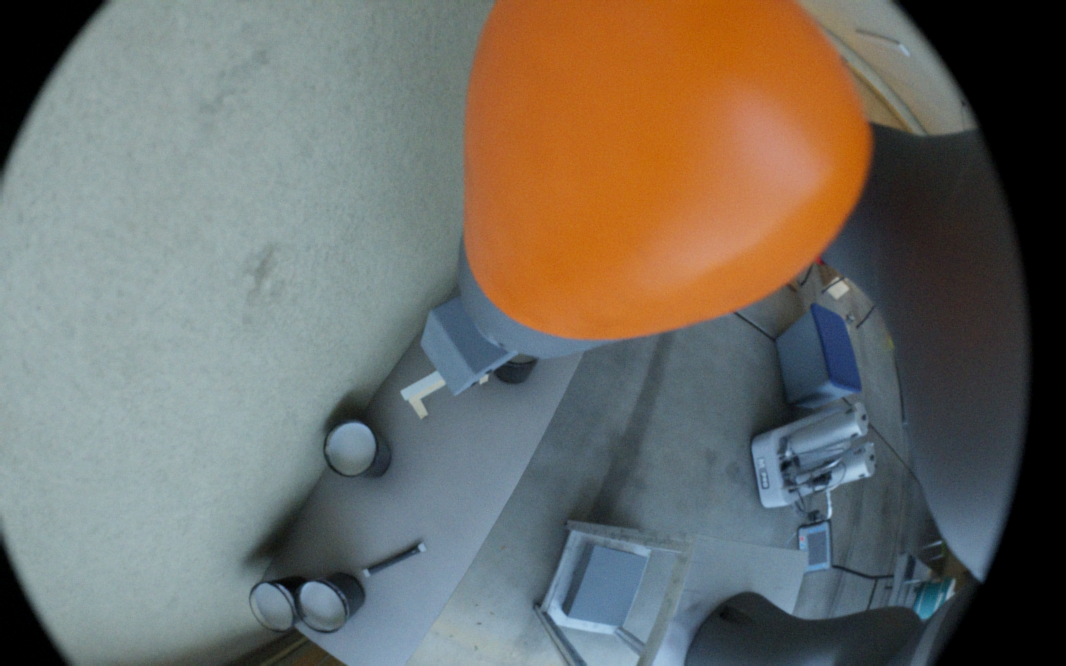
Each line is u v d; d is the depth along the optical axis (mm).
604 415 1546
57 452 59
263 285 231
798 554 440
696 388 1641
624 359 1681
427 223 433
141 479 148
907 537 1091
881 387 1803
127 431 131
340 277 326
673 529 1321
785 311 1981
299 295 280
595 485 1403
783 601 395
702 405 1601
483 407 548
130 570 121
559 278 91
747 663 253
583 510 1353
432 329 231
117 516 117
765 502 1323
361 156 256
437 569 433
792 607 384
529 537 1291
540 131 59
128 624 92
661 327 99
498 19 50
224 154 136
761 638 274
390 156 291
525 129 62
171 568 183
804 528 1003
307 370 344
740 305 80
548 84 50
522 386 568
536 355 179
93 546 80
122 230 90
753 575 430
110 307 99
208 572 249
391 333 501
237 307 213
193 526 219
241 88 114
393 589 411
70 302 66
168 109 78
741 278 58
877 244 63
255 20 83
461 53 268
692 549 465
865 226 67
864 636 104
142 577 136
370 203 307
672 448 1493
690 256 57
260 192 182
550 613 1030
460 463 506
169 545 183
